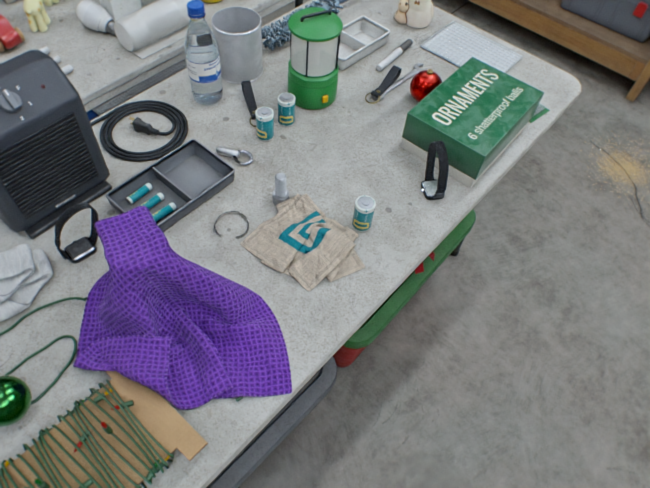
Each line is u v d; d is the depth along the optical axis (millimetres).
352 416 1482
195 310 798
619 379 1595
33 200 844
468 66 1081
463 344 1632
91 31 1223
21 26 1219
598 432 1496
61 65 1145
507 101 1023
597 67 2528
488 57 1243
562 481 1413
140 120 1021
